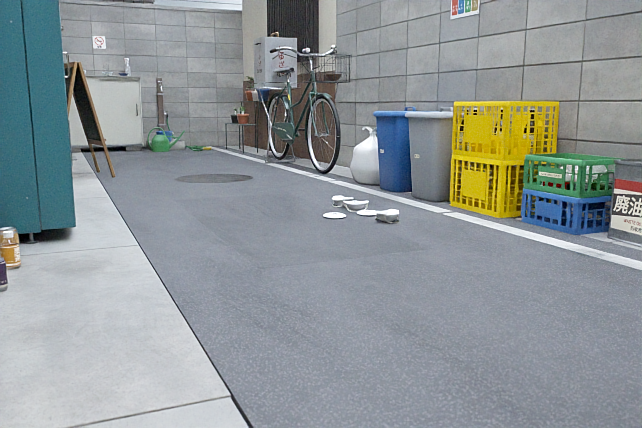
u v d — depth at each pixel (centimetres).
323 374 131.8
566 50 314.5
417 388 125.3
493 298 183.4
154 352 143.2
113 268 216.1
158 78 788.2
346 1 538.8
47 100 245.2
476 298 183.4
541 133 314.4
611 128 292.7
